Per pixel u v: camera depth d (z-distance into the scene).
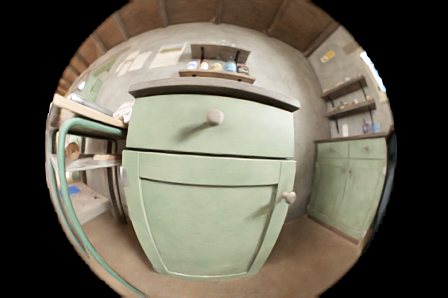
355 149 0.288
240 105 0.213
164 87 0.182
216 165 0.205
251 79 0.517
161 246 0.187
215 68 0.540
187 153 0.218
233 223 0.215
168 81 0.178
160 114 0.192
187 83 0.183
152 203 0.192
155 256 0.173
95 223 0.230
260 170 0.216
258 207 0.223
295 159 0.723
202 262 0.200
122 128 0.209
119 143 0.553
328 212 0.440
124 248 0.234
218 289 0.163
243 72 0.560
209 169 0.203
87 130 0.163
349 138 0.340
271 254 0.381
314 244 0.313
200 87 0.195
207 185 0.210
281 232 0.589
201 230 0.205
